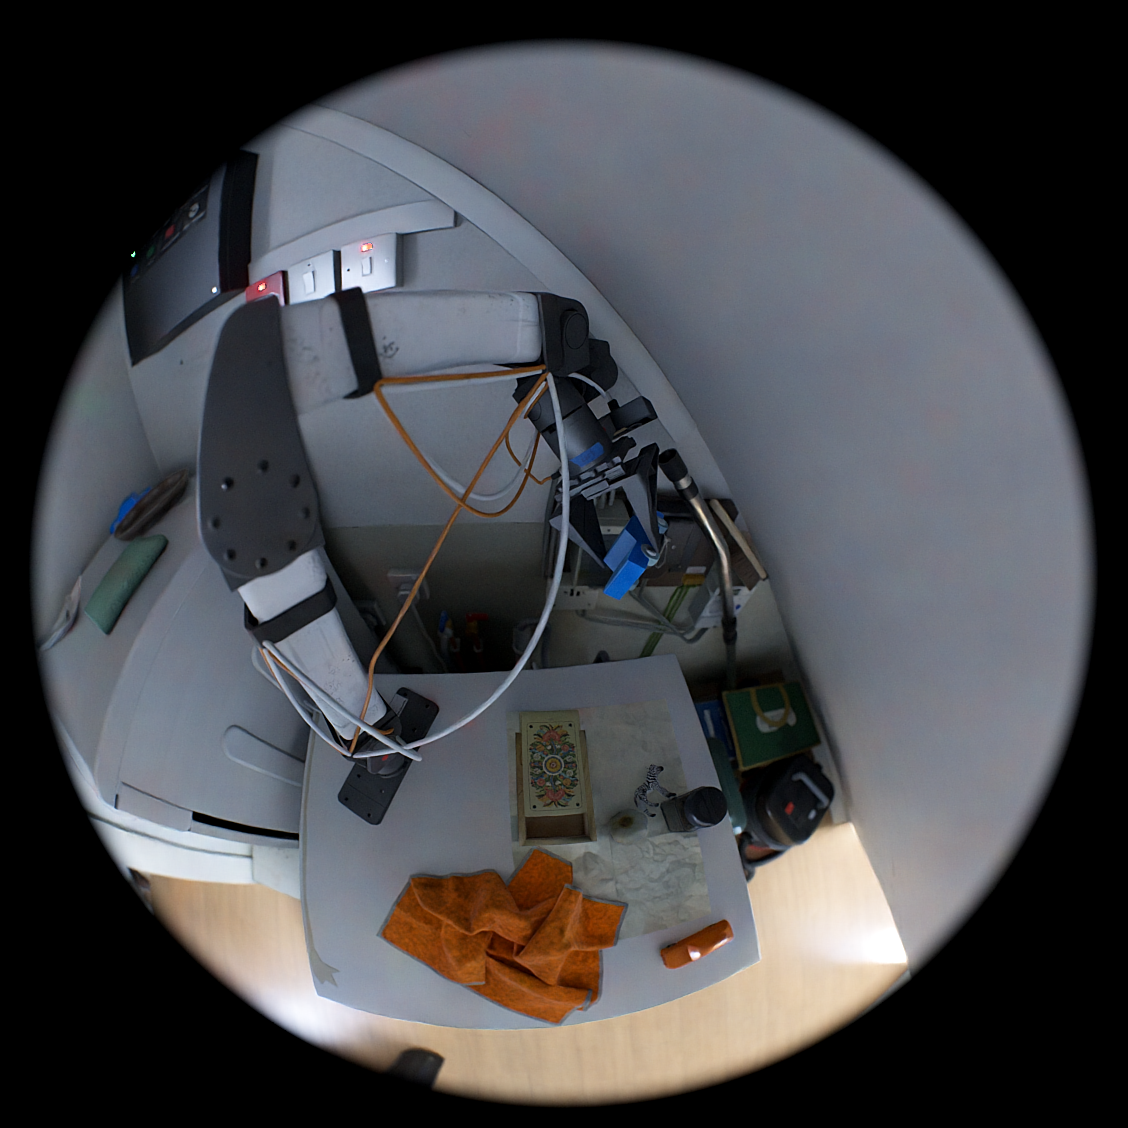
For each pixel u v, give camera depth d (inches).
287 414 3.45
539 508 23.86
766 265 2.63
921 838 3.40
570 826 12.06
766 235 2.05
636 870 10.50
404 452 19.22
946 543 2.39
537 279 12.37
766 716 37.80
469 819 11.91
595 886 9.92
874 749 9.73
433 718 15.25
